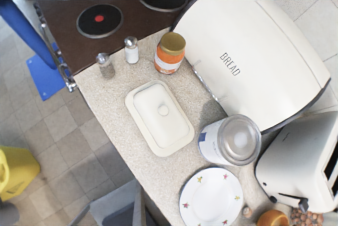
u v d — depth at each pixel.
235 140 0.295
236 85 0.354
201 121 0.417
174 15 0.493
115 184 1.189
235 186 0.376
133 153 0.381
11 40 1.336
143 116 0.354
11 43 1.329
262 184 0.374
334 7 0.222
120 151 0.378
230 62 0.341
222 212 0.365
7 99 1.211
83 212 0.873
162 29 0.480
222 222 0.353
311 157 0.248
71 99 1.288
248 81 0.332
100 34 0.439
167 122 0.344
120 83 0.414
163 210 0.359
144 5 0.490
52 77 1.294
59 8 0.455
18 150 0.992
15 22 0.692
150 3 0.485
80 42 0.434
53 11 0.451
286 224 0.323
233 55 0.334
